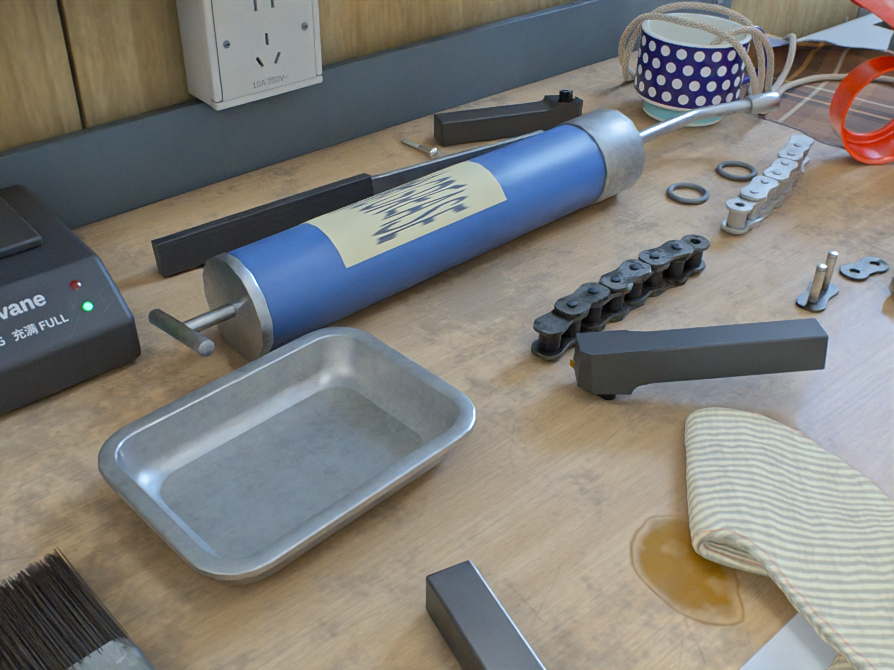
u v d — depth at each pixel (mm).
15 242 488
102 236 612
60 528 404
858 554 384
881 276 587
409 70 753
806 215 652
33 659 331
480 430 462
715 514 393
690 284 575
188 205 648
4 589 358
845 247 617
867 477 438
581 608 375
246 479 427
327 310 502
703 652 358
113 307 481
